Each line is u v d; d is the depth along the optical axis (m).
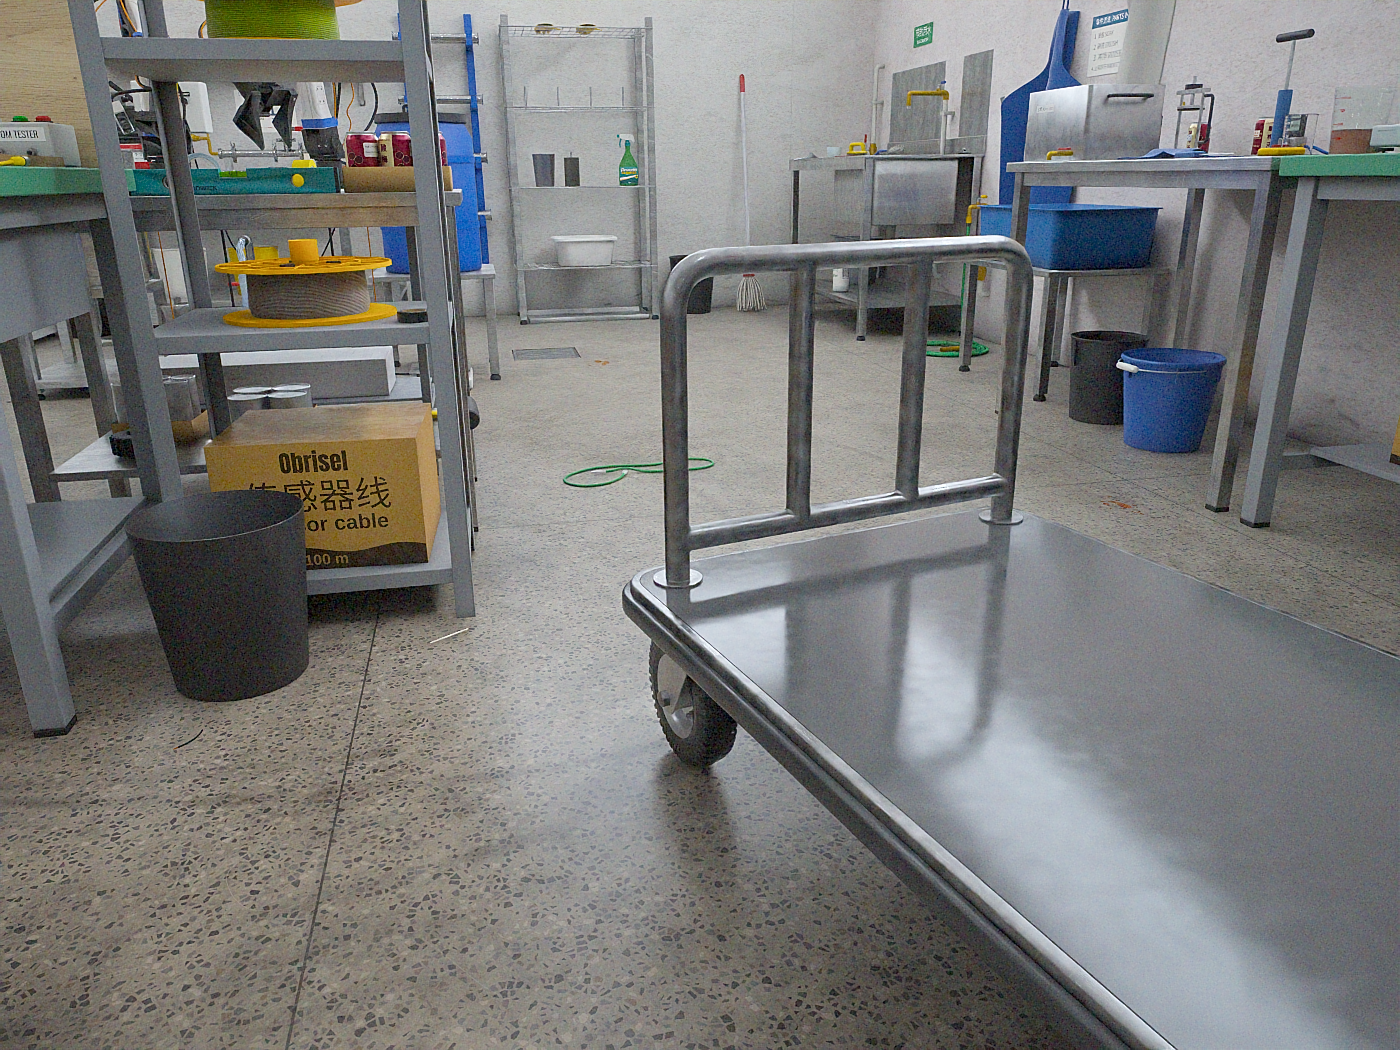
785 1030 0.981
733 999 1.018
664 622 1.199
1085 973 0.654
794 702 0.993
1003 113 4.237
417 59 1.595
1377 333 2.767
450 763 1.434
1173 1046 0.599
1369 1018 0.616
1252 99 3.142
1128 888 0.730
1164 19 3.492
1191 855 0.765
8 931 1.123
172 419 2.374
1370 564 2.108
